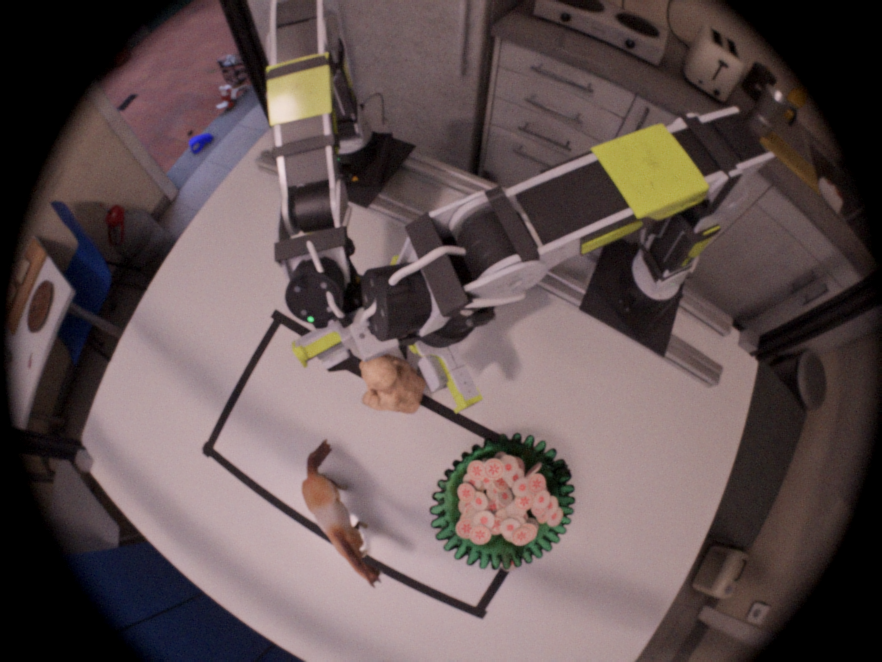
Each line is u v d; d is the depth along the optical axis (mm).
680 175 250
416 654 548
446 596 584
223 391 670
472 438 660
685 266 505
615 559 600
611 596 579
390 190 788
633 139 265
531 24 888
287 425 658
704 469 643
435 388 441
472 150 1489
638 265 604
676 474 642
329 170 383
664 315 660
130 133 1215
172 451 634
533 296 729
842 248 752
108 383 663
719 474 639
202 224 769
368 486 635
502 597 584
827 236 804
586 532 616
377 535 612
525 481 580
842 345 1089
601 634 556
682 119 252
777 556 996
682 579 581
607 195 270
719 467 643
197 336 698
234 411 661
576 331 713
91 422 636
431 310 324
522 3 937
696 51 746
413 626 566
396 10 923
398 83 1267
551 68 975
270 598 567
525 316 719
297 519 614
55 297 823
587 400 679
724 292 1426
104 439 628
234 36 537
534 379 688
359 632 558
